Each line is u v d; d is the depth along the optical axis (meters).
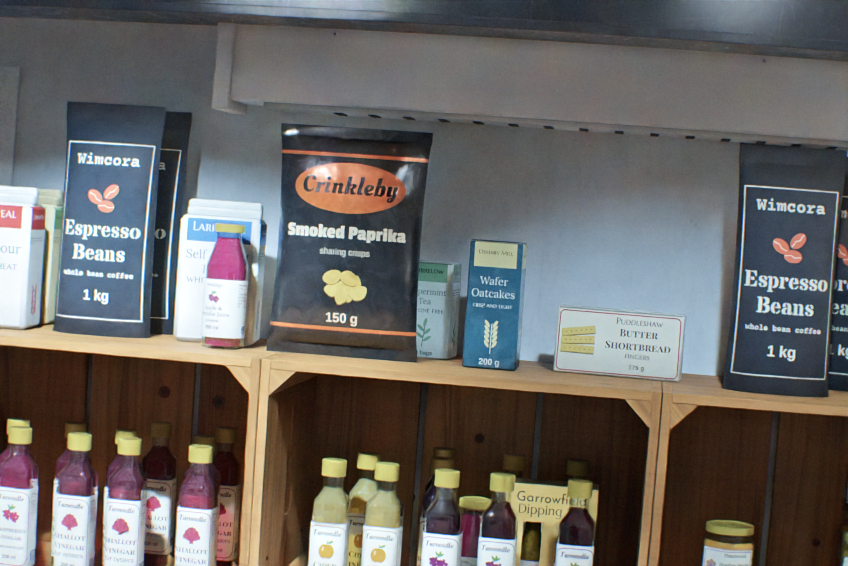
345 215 2.180
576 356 2.219
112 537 2.172
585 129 2.301
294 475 2.305
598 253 2.378
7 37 2.493
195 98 2.454
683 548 2.353
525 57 2.279
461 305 2.408
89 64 2.475
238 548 2.445
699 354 2.362
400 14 2.186
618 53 2.261
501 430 2.385
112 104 2.285
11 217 2.242
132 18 2.341
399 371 2.081
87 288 2.254
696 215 2.357
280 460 2.206
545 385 2.056
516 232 2.394
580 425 2.369
